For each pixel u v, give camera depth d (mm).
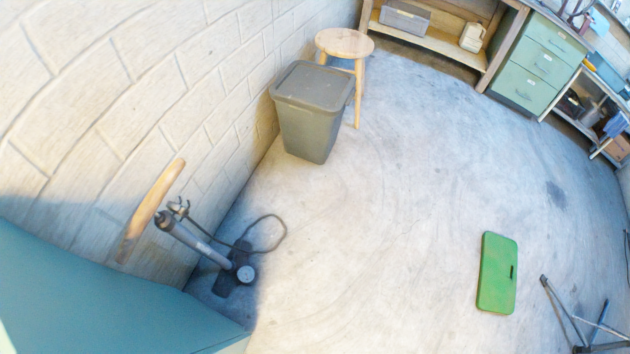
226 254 961
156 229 621
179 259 786
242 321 824
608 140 1130
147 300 443
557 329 716
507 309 799
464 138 1357
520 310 811
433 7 1705
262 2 661
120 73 351
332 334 813
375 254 983
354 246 1001
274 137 1263
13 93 162
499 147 1343
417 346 777
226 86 705
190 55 508
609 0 565
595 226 1026
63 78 242
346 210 1086
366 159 1235
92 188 375
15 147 191
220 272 908
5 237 156
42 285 166
